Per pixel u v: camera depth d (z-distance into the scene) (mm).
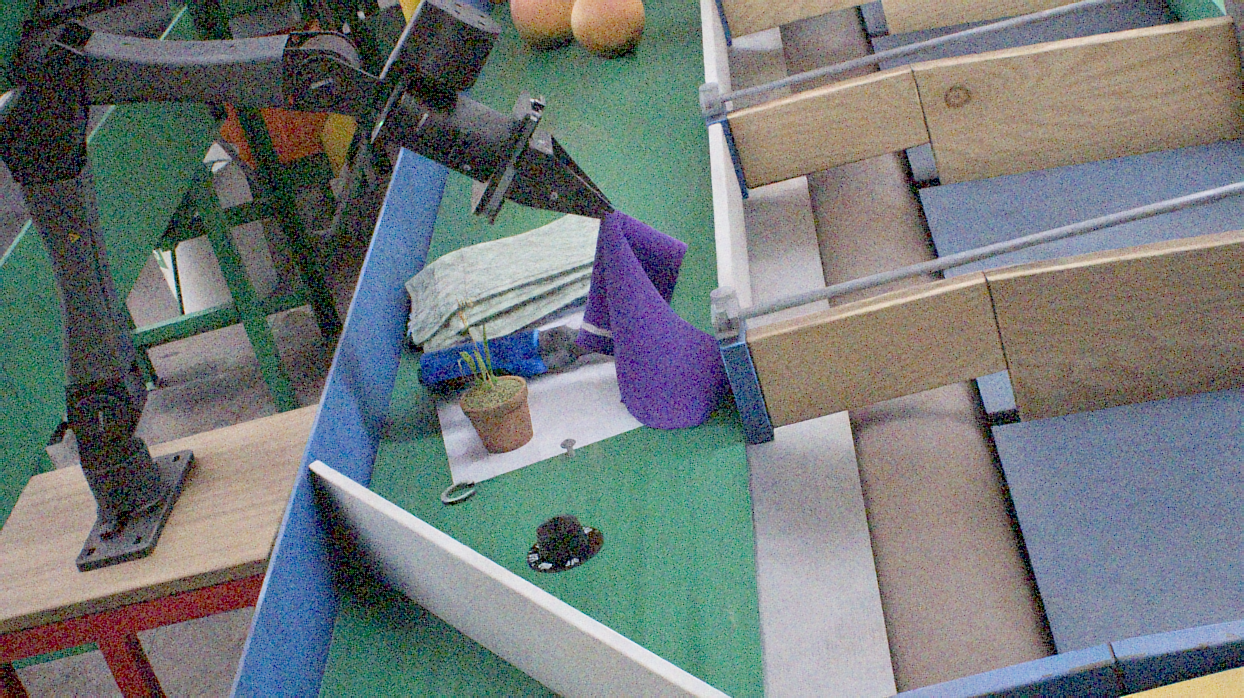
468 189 2546
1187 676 1232
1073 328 1747
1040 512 1648
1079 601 1528
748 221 2230
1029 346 1753
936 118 2250
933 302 1733
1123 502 1639
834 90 2234
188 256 5238
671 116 2582
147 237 3847
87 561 1886
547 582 1667
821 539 1633
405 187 2376
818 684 1460
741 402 1767
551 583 1664
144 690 2203
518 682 1550
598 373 1982
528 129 1810
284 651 1567
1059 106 2247
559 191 1838
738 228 2088
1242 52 2209
